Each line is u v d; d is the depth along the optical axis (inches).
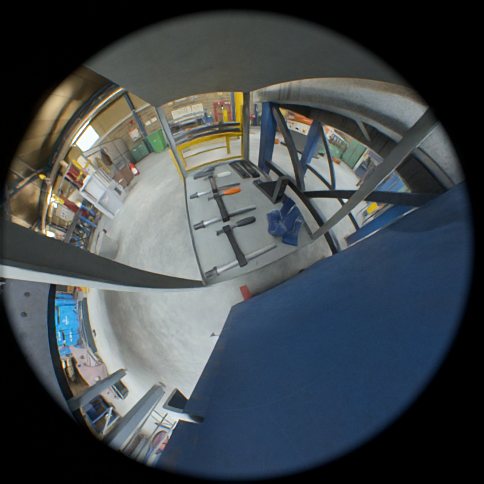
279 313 5.48
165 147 73.73
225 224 19.38
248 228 18.93
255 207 19.30
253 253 16.31
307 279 9.63
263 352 2.19
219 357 2.43
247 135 17.83
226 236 18.59
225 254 17.56
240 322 6.40
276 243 17.82
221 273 16.58
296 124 26.04
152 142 52.66
